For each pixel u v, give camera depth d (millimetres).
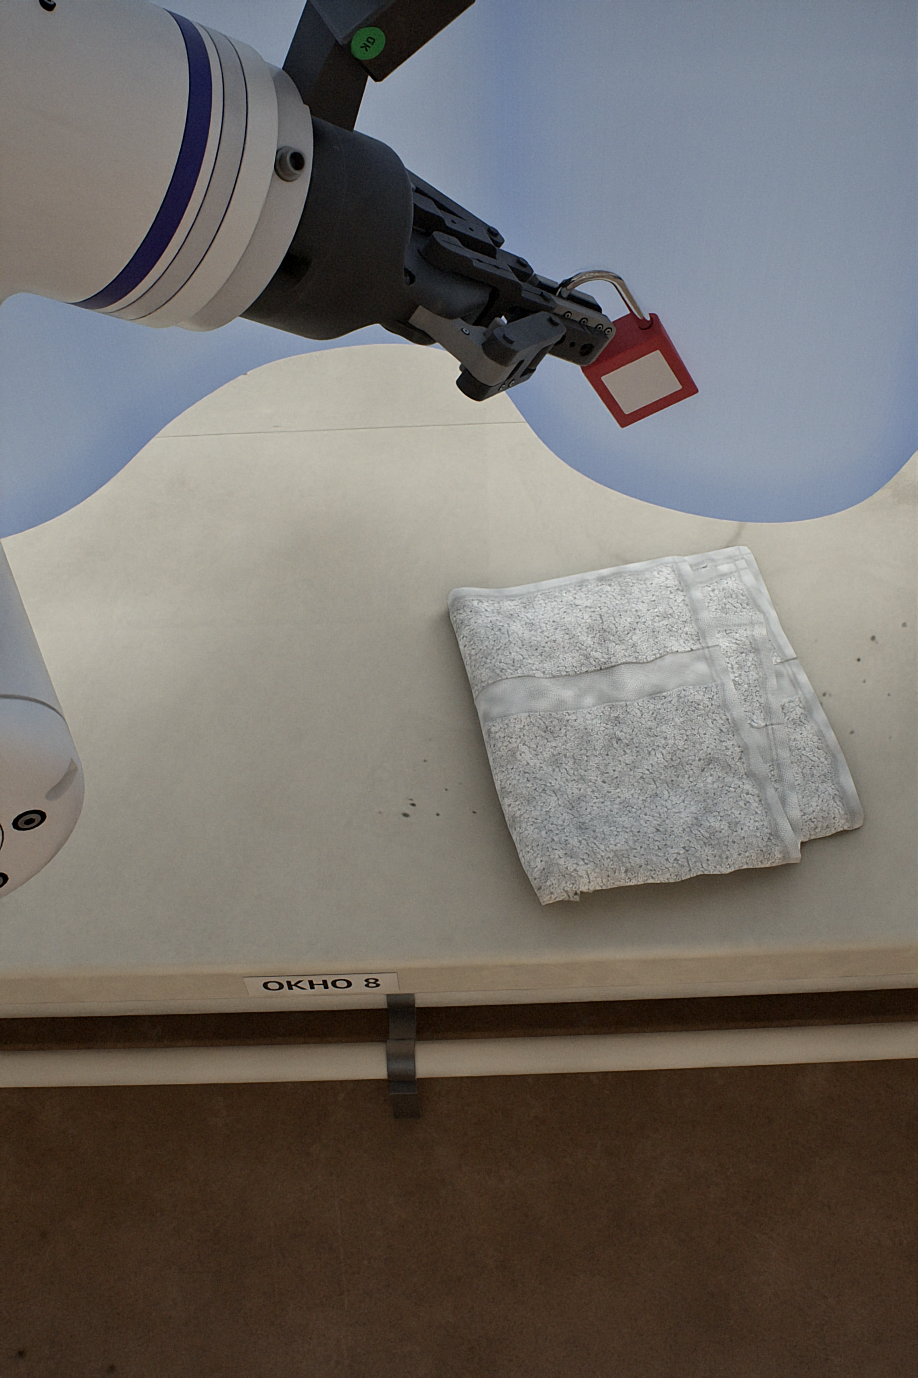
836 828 790
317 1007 1492
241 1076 1455
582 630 840
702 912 777
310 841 802
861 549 881
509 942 772
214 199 518
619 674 826
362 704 841
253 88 525
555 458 919
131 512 908
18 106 470
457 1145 1512
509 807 790
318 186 554
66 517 908
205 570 887
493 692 816
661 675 824
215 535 898
